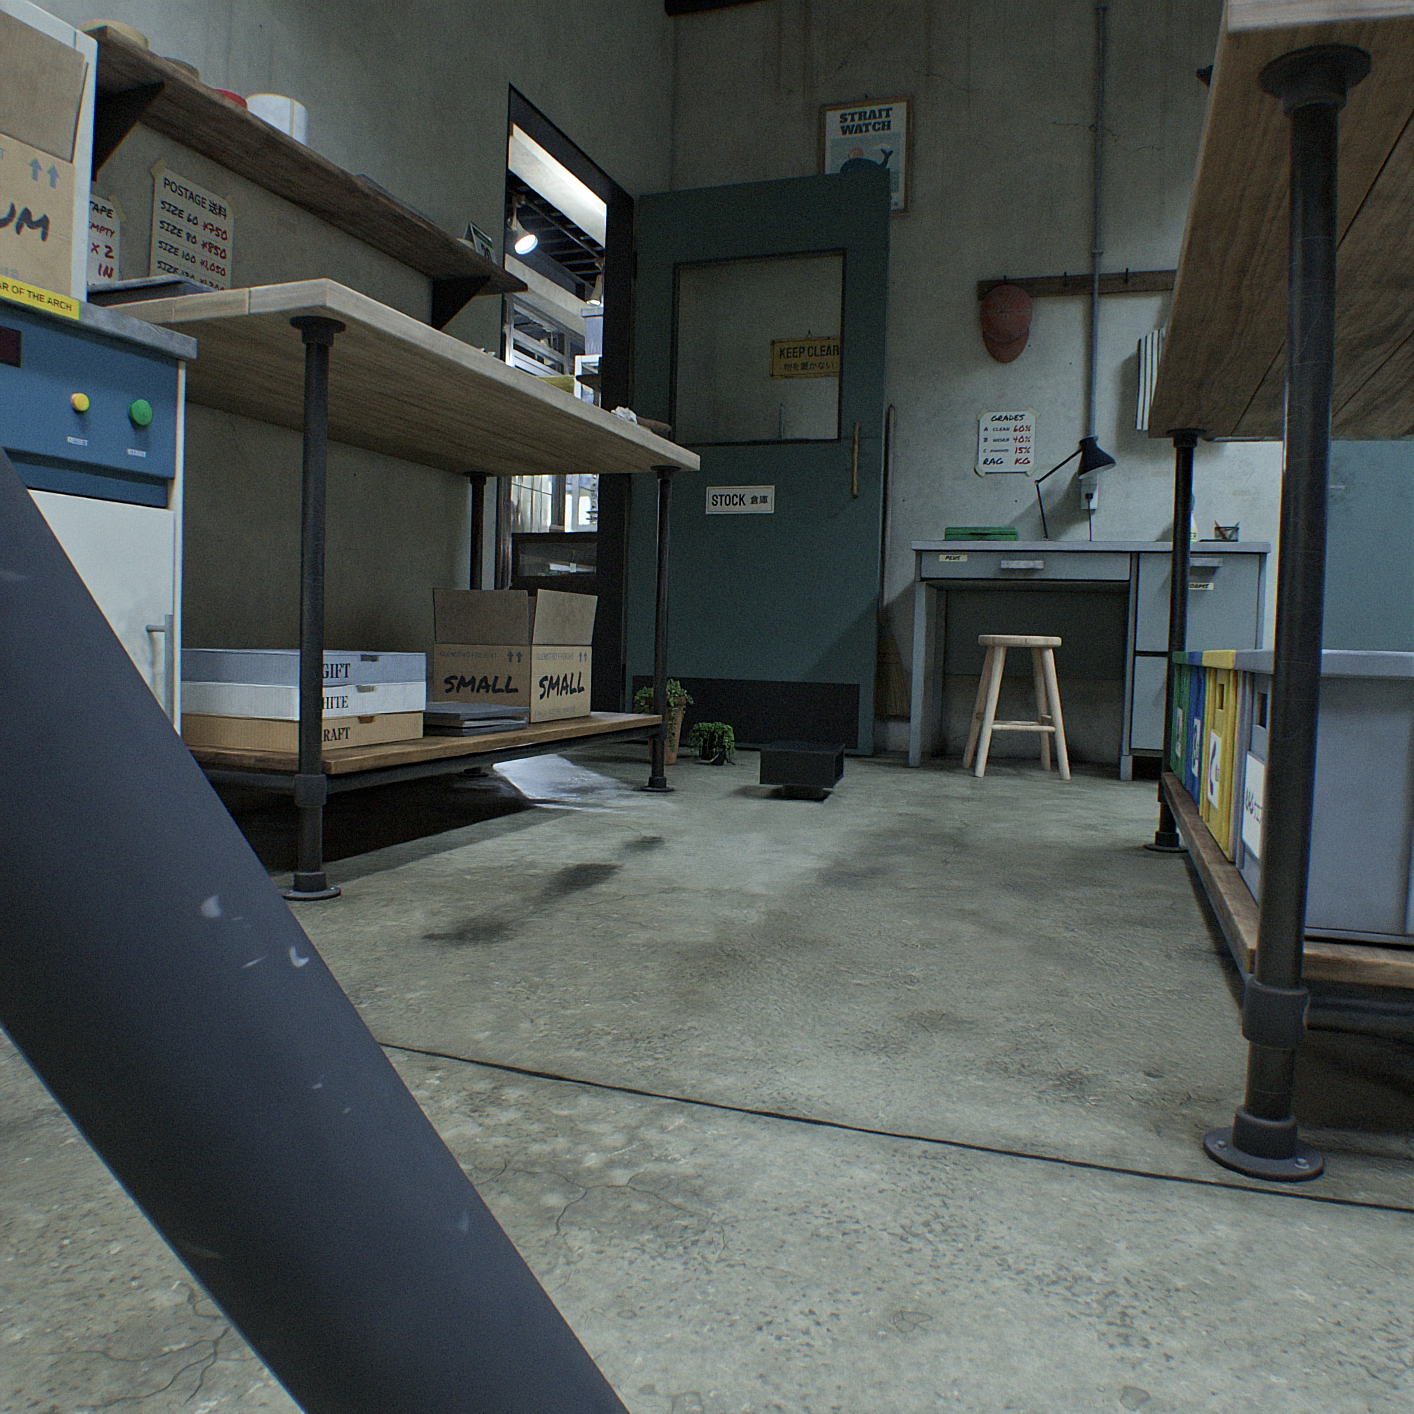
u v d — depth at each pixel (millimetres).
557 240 6916
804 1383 572
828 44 4201
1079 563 3420
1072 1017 1177
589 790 2868
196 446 2186
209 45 2140
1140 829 2468
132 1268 649
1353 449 3791
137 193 2006
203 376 1933
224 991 57
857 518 3875
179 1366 561
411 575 2905
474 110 3062
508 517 7064
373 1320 60
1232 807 1215
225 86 2190
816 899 1707
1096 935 1526
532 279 6935
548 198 5472
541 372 7395
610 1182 789
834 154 4204
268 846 1985
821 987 1265
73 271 1569
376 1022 1102
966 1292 659
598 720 2618
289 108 2152
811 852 2096
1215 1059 1057
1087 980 1313
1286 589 817
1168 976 1334
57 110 1346
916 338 4139
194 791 60
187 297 1583
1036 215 3975
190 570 2189
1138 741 3383
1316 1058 1060
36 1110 859
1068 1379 576
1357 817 874
